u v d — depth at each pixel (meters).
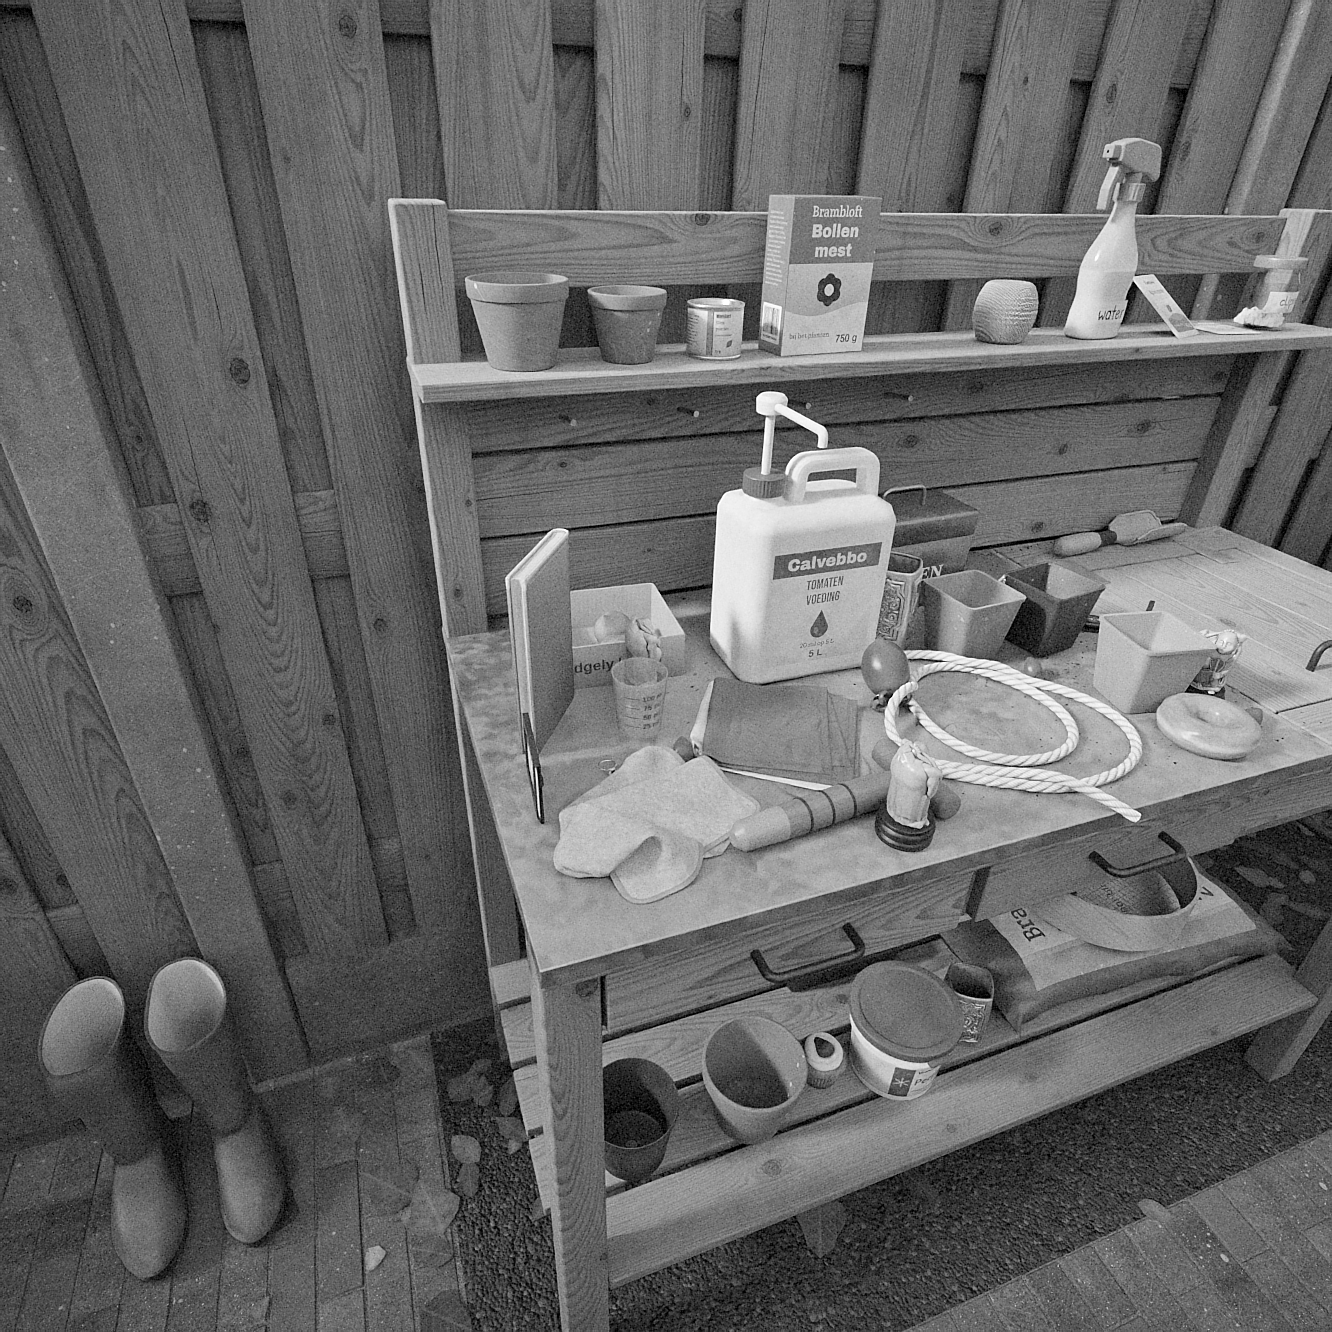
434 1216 1.329
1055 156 1.221
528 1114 1.231
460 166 0.946
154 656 1.075
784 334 1.003
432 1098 1.497
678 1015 1.392
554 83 0.965
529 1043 1.330
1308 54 1.216
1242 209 1.312
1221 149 1.274
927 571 1.192
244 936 1.345
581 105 0.985
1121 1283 1.274
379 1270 1.265
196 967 1.319
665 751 0.881
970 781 0.869
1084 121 1.189
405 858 1.411
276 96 0.861
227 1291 1.238
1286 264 1.216
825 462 0.951
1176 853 0.912
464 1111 1.480
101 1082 1.164
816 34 1.005
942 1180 1.397
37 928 1.239
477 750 0.903
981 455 1.314
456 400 0.869
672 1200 1.134
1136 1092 1.539
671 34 0.953
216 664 1.167
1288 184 1.317
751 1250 1.301
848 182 1.137
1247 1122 1.495
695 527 1.201
